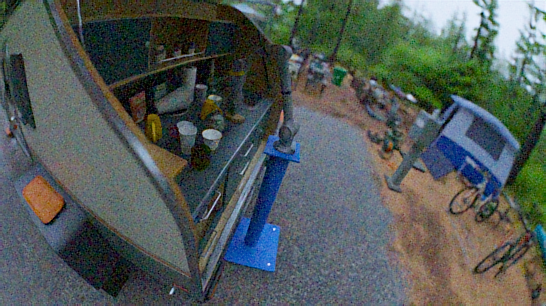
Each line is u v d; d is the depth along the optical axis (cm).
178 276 57.4
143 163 28.2
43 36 19.4
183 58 104.4
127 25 50.3
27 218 75.3
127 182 33.1
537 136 287.2
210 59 161.9
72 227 53.0
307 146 300.1
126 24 49.6
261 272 130.4
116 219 46.6
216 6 135.1
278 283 125.6
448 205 242.2
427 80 1207.8
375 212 212.7
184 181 69.6
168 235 39.7
